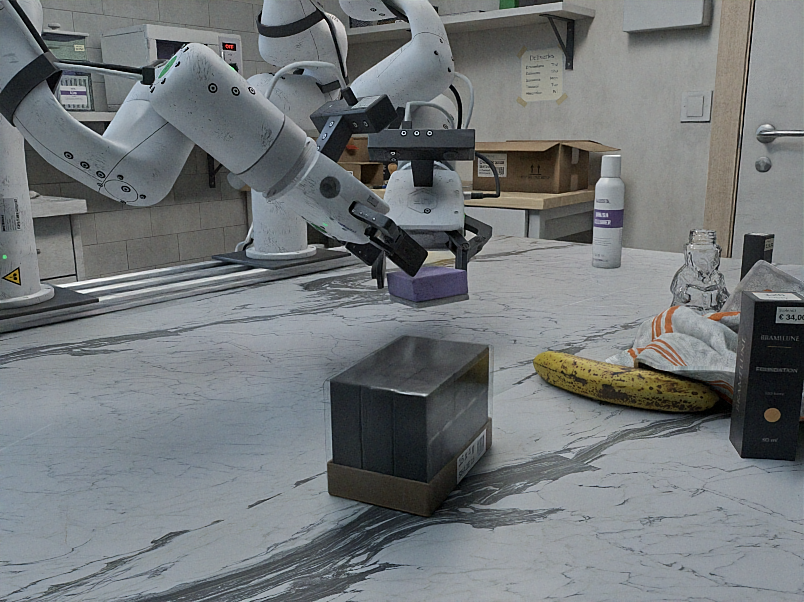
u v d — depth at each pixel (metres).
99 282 1.169
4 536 0.474
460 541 0.459
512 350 0.847
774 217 2.132
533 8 2.232
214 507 0.505
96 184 0.687
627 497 0.511
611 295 1.112
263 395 0.714
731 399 0.653
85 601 0.407
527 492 0.519
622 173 2.382
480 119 2.672
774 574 0.423
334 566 0.435
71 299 1.013
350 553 0.448
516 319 0.982
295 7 1.190
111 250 2.441
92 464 0.573
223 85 0.657
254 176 0.702
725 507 0.497
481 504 0.503
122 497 0.521
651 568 0.430
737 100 2.126
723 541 0.457
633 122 2.331
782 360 0.547
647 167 2.329
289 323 0.977
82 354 0.854
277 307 1.065
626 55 2.308
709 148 2.205
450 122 0.937
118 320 1.005
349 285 1.207
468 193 0.933
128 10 2.382
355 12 1.013
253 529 0.476
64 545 0.462
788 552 0.445
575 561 0.437
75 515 0.498
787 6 2.020
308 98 1.291
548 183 2.167
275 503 0.509
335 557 0.444
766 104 2.093
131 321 0.998
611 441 0.601
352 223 0.732
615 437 0.608
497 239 1.675
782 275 0.803
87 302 1.009
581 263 1.372
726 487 0.524
